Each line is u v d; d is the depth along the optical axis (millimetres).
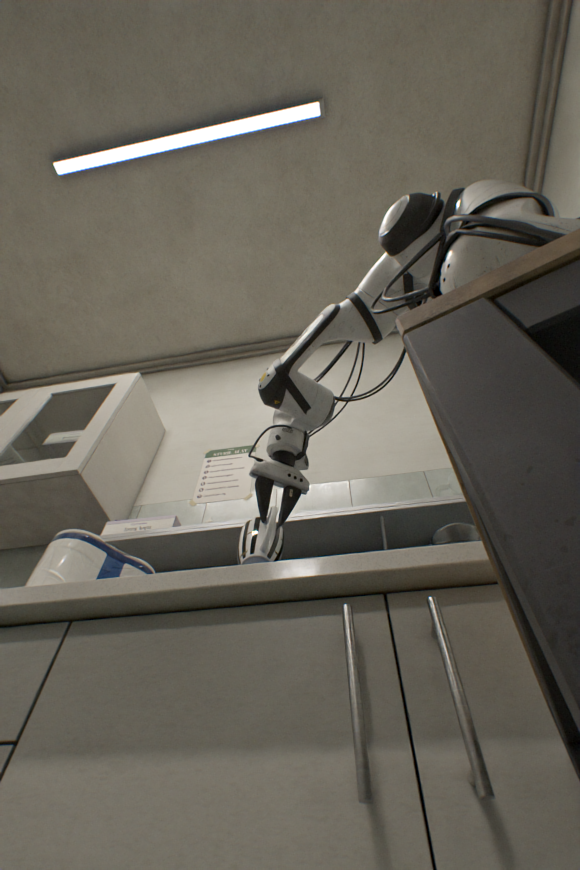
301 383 898
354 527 1115
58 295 2195
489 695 406
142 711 452
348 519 1096
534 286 130
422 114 1719
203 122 1745
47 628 557
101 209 1947
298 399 895
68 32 1584
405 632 468
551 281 127
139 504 1509
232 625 512
